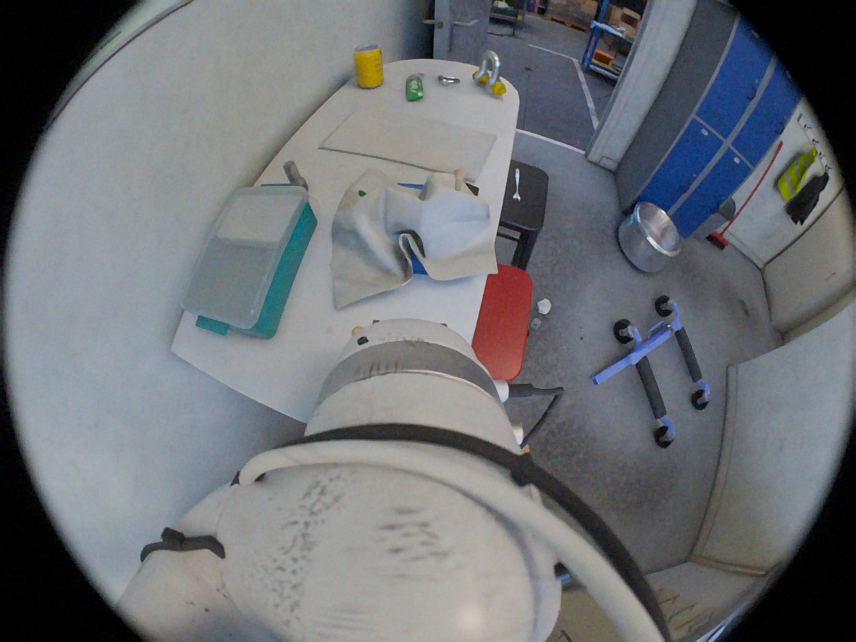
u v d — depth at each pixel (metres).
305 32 0.347
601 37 3.889
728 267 1.545
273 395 0.323
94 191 0.130
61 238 0.094
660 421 1.171
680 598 0.403
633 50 0.840
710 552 0.671
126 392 0.248
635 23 2.479
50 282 0.087
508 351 0.626
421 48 0.933
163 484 0.310
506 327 0.644
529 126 1.869
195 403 0.426
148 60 0.097
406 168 0.446
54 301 0.099
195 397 0.426
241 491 0.061
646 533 0.955
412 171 0.443
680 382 1.239
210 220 0.382
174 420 0.364
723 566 0.467
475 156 0.454
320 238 0.397
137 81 0.106
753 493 0.603
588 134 1.906
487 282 0.679
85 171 0.101
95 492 0.127
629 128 1.363
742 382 1.073
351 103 0.526
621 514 1.015
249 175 0.437
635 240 1.352
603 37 3.858
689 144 0.897
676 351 1.300
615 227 1.561
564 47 2.946
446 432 0.057
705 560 0.656
